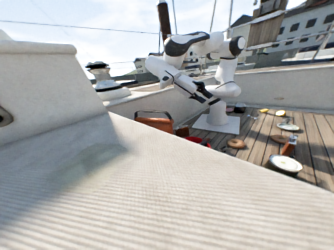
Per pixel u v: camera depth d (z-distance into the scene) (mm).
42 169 148
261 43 1192
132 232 75
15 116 242
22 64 230
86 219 86
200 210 82
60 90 281
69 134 245
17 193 117
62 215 91
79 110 321
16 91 234
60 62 267
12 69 223
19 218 93
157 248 67
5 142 242
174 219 79
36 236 80
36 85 251
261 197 85
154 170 122
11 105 234
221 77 698
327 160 472
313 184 393
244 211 78
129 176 119
